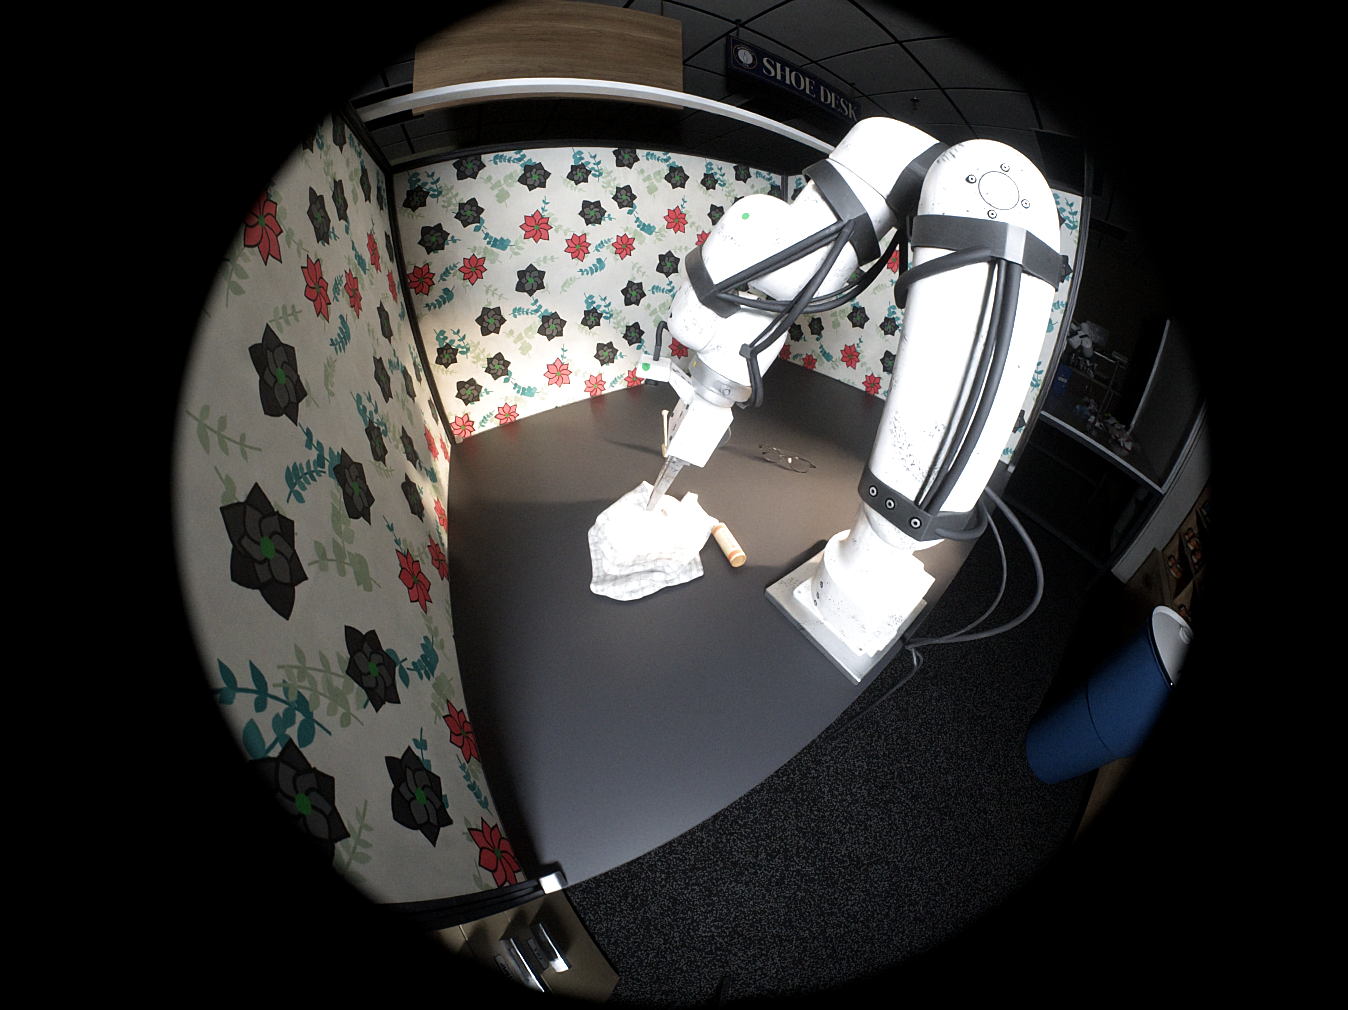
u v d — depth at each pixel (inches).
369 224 12.86
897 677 40.76
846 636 14.56
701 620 16.93
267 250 3.62
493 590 18.10
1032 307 3.65
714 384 13.27
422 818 4.83
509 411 36.04
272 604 3.78
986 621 45.25
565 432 33.92
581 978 7.93
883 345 37.65
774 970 11.39
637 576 18.06
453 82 17.76
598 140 23.32
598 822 8.99
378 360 15.11
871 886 18.33
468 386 31.69
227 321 2.64
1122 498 52.08
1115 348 83.42
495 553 20.51
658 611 17.40
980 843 17.90
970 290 4.21
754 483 26.28
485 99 22.35
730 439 31.84
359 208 10.72
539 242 27.80
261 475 4.37
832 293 9.63
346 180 8.02
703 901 19.72
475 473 28.32
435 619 13.80
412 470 18.12
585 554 20.65
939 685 38.28
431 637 12.42
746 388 13.56
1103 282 74.62
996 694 34.41
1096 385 91.86
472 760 9.70
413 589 12.70
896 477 7.22
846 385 44.71
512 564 19.82
